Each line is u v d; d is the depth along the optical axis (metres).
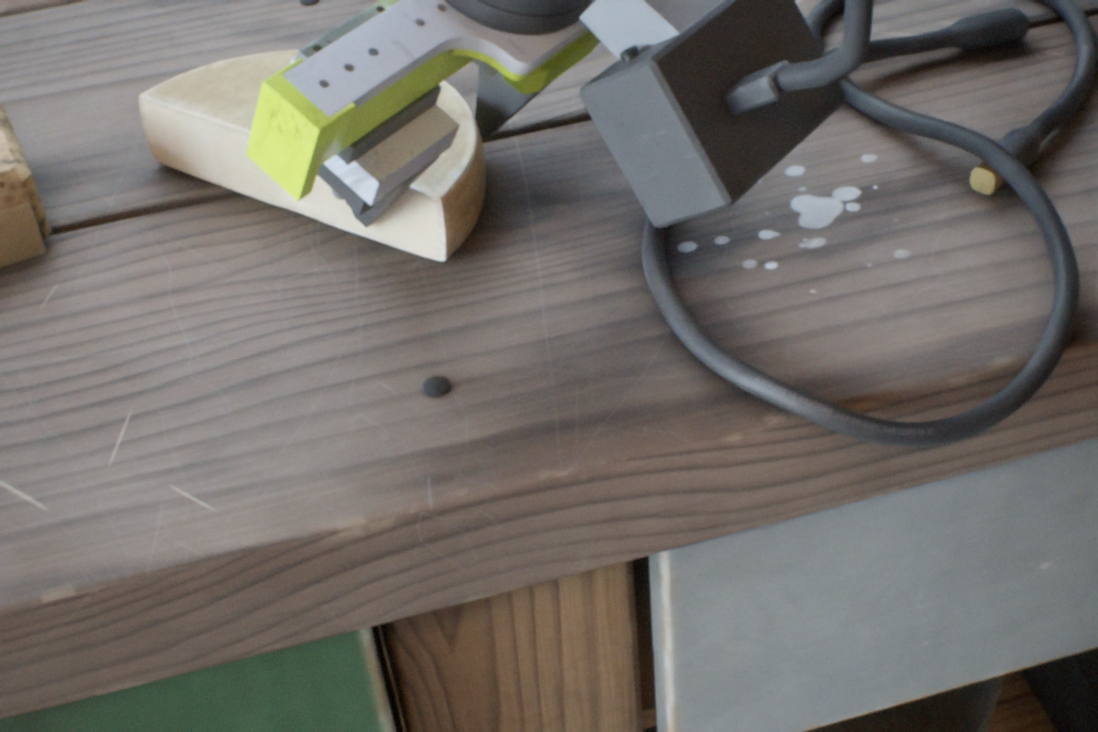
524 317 0.505
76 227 0.570
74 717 0.485
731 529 0.483
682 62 0.421
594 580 0.536
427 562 0.457
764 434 0.460
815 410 0.454
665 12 0.431
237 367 0.497
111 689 0.456
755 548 0.519
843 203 0.539
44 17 0.694
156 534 0.444
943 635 0.579
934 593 0.561
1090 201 0.528
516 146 0.582
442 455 0.459
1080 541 0.565
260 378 0.492
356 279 0.528
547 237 0.537
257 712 0.506
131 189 0.581
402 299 0.517
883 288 0.502
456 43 0.455
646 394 0.472
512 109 0.556
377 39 0.442
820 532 0.523
